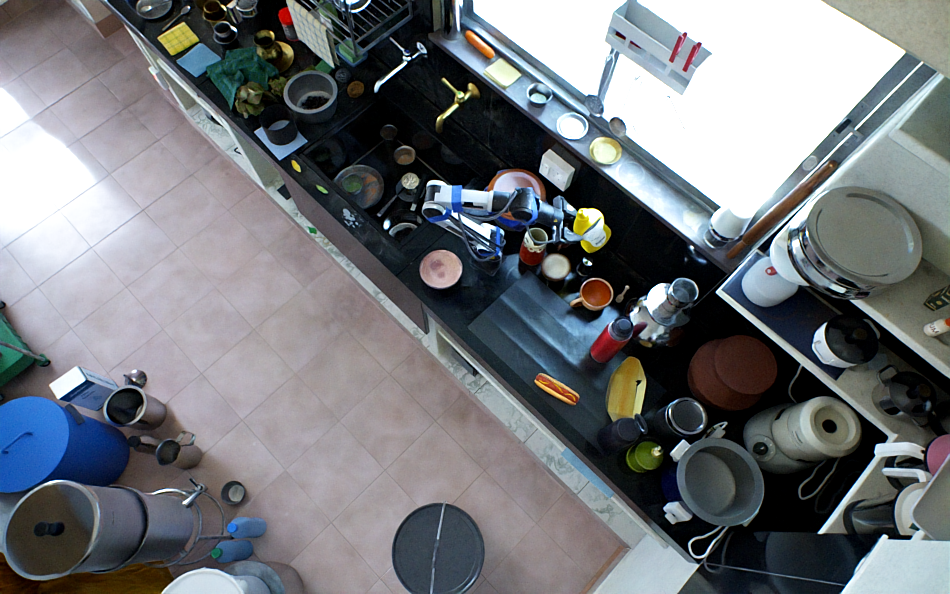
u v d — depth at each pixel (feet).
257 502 7.844
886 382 4.087
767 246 4.540
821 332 4.231
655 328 5.478
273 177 9.165
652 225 5.452
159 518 6.043
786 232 3.692
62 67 10.433
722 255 5.077
